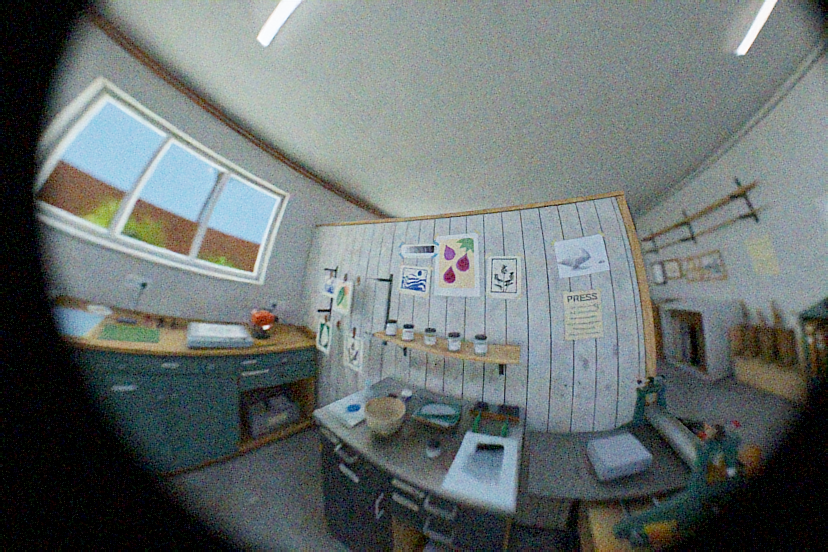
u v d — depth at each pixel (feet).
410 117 4.062
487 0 1.859
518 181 6.491
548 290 2.748
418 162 5.702
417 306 3.446
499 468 0.804
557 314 2.470
